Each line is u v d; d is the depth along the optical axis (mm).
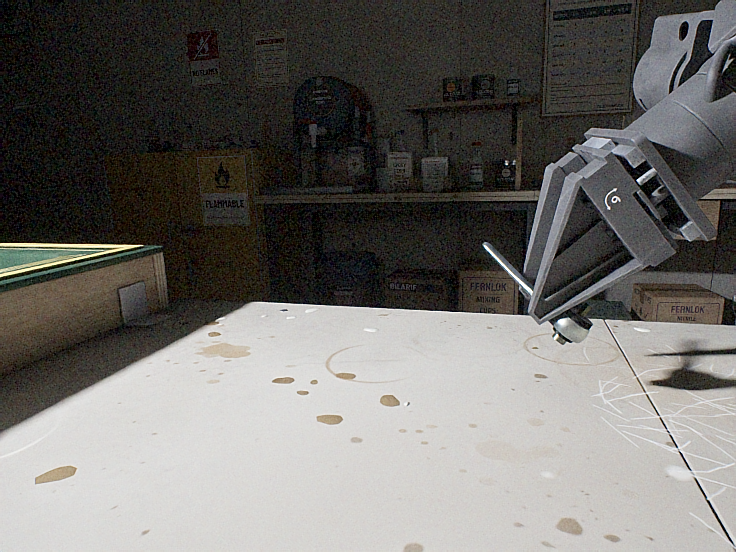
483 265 2246
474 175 2230
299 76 2688
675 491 224
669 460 247
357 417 301
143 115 3013
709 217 1725
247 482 241
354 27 2549
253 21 2691
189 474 249
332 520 213
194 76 2858
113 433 291
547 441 269
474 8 2373
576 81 2314
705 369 353
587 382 339
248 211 2397
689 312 1991
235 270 2492
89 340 459
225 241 2471
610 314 2259
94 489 239
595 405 307
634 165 260
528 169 2421
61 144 3233
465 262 2327
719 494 221
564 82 2329
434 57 2473
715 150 267
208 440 280
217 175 2401
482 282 2143
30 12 3077
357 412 308
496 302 2150
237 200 2401
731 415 289
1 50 3204
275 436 283
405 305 2336
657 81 337
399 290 2330
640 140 253
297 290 2862
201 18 2771
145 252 524
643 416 291
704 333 427
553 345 410
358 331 462
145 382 362
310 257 2909
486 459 254
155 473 250
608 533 200
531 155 2448
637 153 258
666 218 289
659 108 286
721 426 277
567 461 250
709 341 407
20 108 3261
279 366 384
